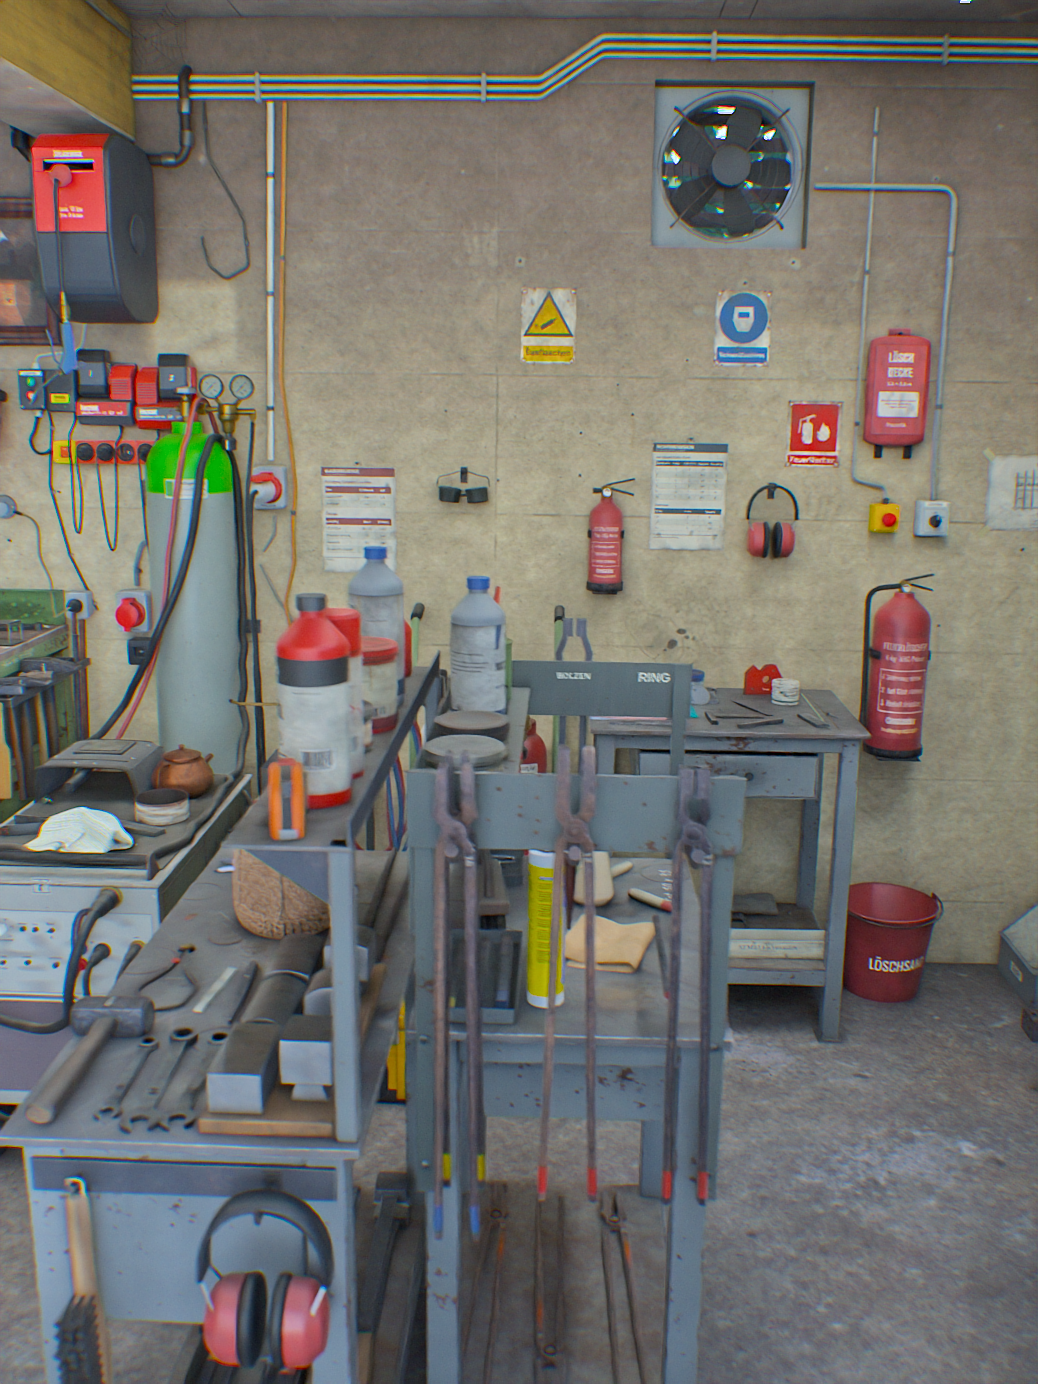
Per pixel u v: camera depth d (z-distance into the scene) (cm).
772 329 336.8
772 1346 220.6
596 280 335.4
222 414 327.3
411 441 346.6
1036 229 328.8
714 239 336.8
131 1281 145.3
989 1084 307.9
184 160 327.2
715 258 333.2
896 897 366.6
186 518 325.1
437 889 146.6
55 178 292.0
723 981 155.9
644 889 207.8
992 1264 242.4
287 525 353.0
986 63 320.1
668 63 322.7
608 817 150.9
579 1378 186.4
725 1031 160.9
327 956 161.9
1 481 352.8
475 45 323.2
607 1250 213.2
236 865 187.4
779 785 313.6
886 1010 345.7
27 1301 228.7
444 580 355.0
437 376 342.5
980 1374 214.3
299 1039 136.9
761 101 328.6
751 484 346.2
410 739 345.1
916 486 344.8
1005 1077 311.2
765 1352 219.2
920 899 361.2
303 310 339.7
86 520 354.5
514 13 317.7
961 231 329.5
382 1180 223.4
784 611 353.8
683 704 215.8
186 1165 135.2
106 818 273.5
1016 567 348.9
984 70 320.5
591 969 149.5
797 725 315.9
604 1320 198.5
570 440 345.1
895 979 347.3
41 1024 246.3
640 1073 170.6
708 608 354.4
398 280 337.1
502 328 339.0
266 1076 137.4
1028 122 322.9
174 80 325.9
